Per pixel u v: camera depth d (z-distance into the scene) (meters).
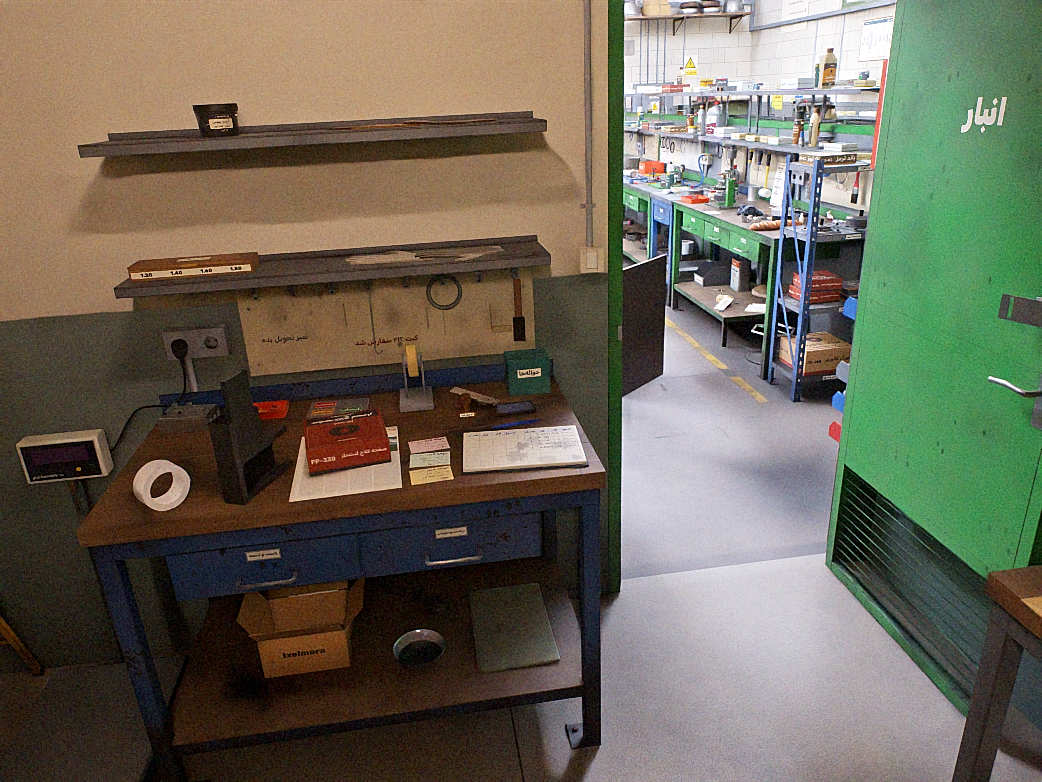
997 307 1.860
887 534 2.450
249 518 1.684
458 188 2.137
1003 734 2.082
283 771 2.079
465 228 2.181
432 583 2.488
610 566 2.699
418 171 2.104
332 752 2.132
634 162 8.193
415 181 2.113
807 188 4.905
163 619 2.508
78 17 1.854
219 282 1.898
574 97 2.093
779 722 2.157
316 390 2.282
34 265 2.048
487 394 2.265
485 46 2.012
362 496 1.717
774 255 4.341
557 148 2.137
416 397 2.210
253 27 1.917
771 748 2.075
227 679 2.115
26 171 1.961
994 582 1.339
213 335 2.139
